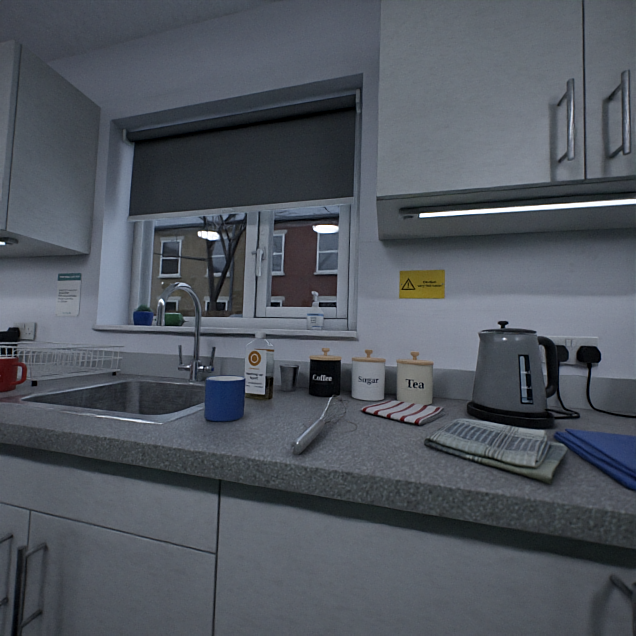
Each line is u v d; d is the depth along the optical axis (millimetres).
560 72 633
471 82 676
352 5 1110
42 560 572
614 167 600
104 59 1400
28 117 1110
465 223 859
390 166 711
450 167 677
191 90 1268
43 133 1159
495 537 389
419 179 693
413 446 504
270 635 455
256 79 1193
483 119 666
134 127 1416
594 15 624
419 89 704
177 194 1373
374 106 1068
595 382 846
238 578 472
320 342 1069
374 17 1086
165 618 500
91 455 507
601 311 868
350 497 398
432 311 982
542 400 652
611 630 354
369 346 1026
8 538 586
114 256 1406
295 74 1152
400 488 383
